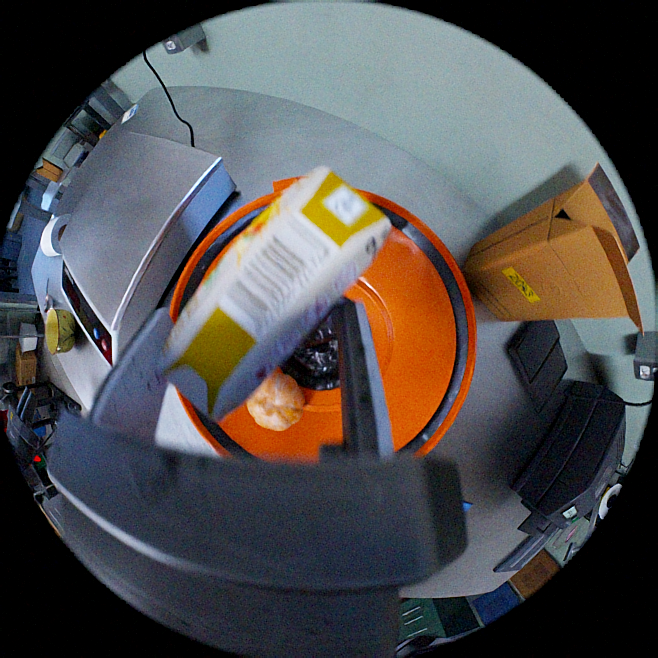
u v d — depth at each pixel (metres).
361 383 0.060
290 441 0.257
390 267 0.261
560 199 0.109
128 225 0.202
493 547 0.288
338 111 0.271
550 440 0.264
